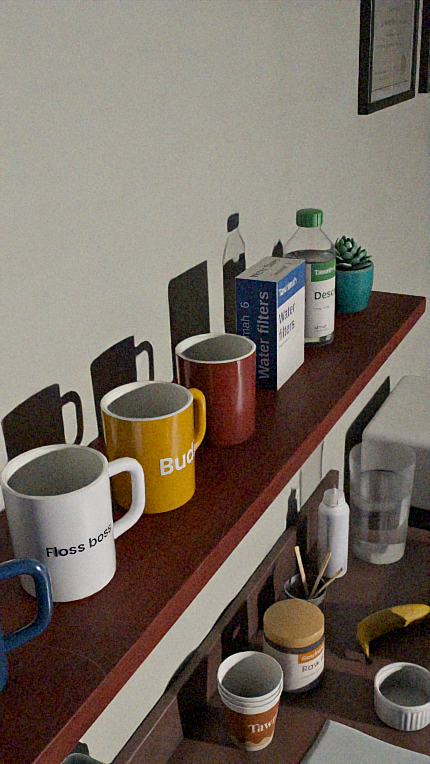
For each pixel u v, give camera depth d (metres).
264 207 1.130
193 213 0.953
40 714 0.508
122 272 0.839
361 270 1.129
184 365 0.789
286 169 1.177
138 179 0.838
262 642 1.297
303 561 1.486
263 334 0.913
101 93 0.758
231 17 0.958
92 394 0.826
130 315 0.866
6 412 0.711
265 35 1.047
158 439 0.677
